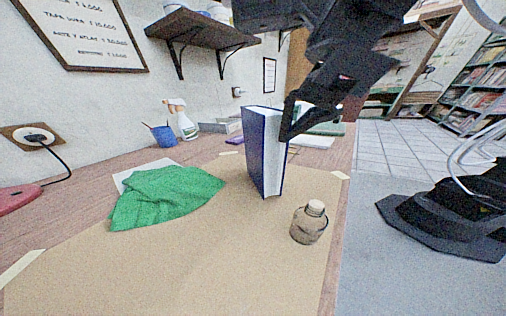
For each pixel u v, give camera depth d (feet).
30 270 0.641
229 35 1.912
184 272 0.586
